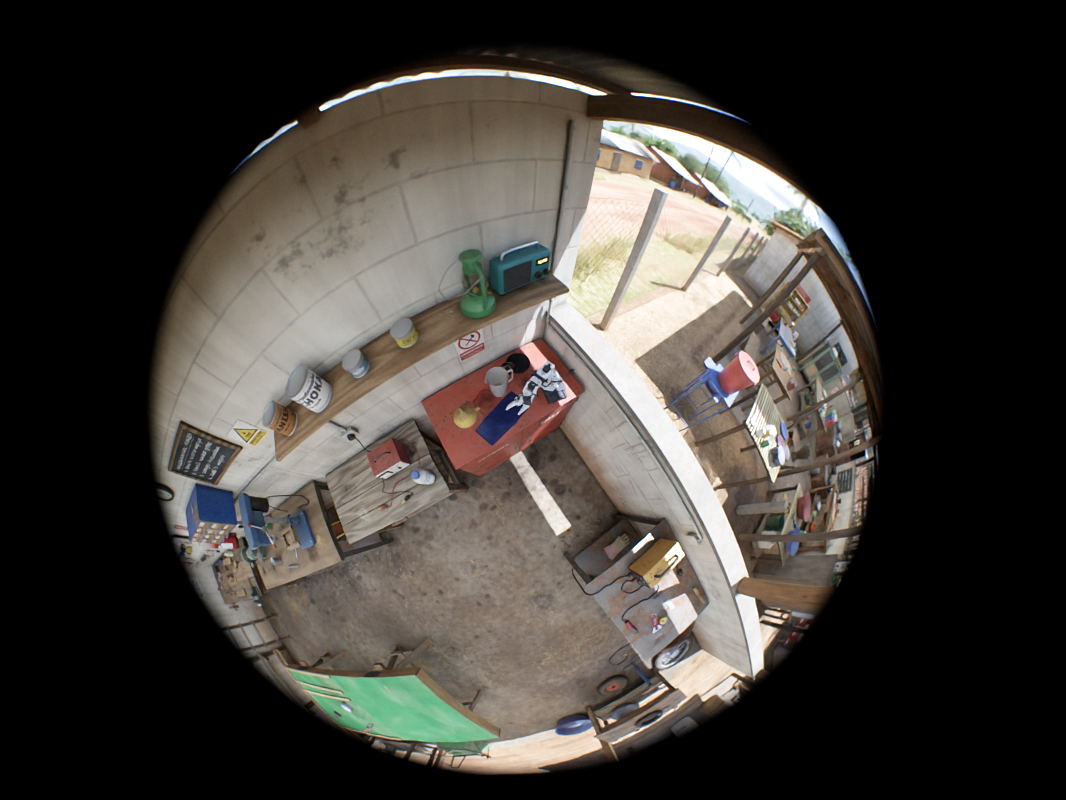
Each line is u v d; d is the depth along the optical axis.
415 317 0.787
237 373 0.358
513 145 0.350
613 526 1.690
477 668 1.226
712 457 2.084
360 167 0.225
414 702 0.519
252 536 0.499
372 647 1.190
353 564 1.627
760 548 1.397
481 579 1.684
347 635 1.195
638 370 2.505
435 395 1.334
